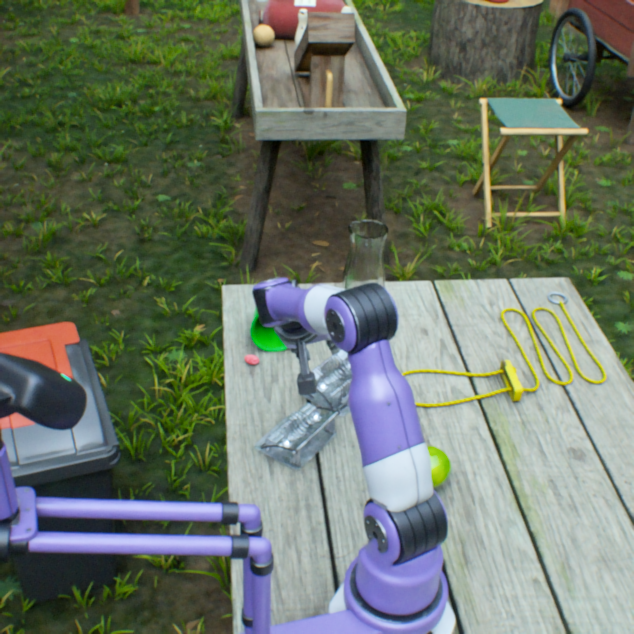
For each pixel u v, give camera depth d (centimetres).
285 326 119.8
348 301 90.2
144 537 81.7
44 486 175.0
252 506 87.9
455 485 130.9
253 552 83.7
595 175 395.3
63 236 331.4
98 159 387.3
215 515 86.5
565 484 131.8
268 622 90.5
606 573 118.1
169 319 289.9
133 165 383.5
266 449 134.6
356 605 100.5
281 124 265.0
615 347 287.1
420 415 143.6
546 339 162.4
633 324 298.5
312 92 273.3
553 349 159.9
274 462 133.3
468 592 114.8
